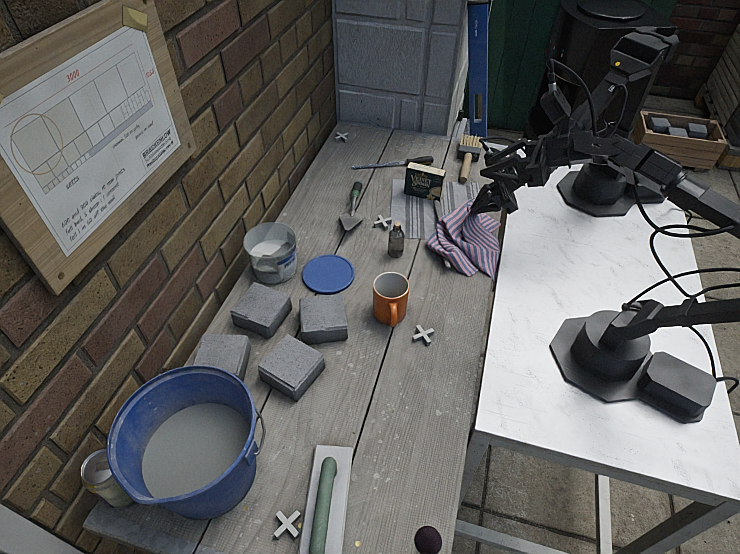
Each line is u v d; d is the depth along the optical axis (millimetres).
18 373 638
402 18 1425
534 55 2811
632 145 737
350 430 910
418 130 1673
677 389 898
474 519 1555
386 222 1304
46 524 747
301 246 1249
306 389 959
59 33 578
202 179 970
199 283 1043
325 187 1421
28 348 649
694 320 791
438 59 1478
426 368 1004
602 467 866
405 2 1392
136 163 753
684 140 2771
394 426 917
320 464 850
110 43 654
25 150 566
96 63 639
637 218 1316
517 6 2651
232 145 1056
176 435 807
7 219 562
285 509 814
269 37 1127
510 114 3099
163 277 912
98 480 733
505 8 2672
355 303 1121
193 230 976
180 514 767
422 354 1028
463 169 1442
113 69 669
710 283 2269
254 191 1209
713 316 763
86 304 731
